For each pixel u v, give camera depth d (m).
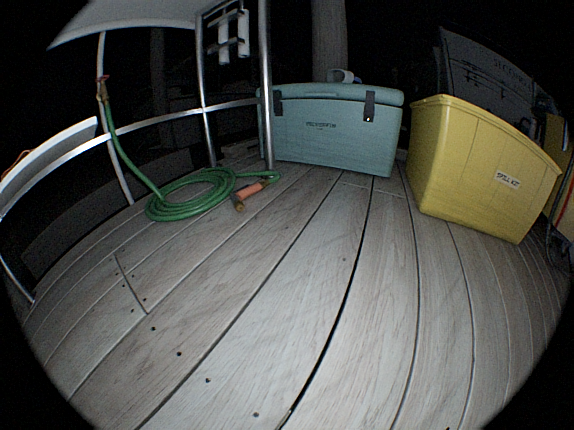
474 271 0.241
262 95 0.496
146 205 0.491
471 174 0.294
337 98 0.582
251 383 0.144
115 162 0.462
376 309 0.230
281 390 0.138
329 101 0.588
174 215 0.434
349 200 0.521
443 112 0.267
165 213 0.446
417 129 0.517
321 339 0.199
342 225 0.418
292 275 0.300
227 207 0.502
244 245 0.368
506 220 0.260
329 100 0.585
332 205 0.498
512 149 0.167
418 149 0.511
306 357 0.177
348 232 0.395
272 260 0.332
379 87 0.478
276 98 0.648
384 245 0.351
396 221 0.423
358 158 0.671
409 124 4.559
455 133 0.271
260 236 0.392
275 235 0.395
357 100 0.556
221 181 0.621
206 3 0.288
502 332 0.091
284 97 0.660
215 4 0.299
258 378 0.151
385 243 0.356
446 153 0.314
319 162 0.761
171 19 0.313
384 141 0.581
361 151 0.648
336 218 0.443
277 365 0.168
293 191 0.579
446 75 1.379
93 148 26.401
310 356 0.178
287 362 0.172
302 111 0.658
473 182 0.300
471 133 0.241
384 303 0.236
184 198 0.563
